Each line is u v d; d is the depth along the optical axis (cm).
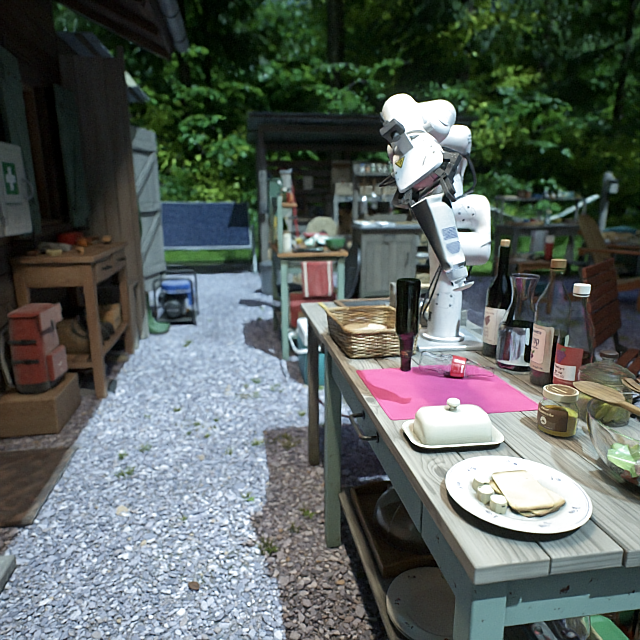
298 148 848.9
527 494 72.9
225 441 257.1
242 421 279.0
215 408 298.4
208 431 266.8
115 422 279.6
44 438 262.0
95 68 389.2
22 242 303.3
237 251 1043.0
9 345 280.0
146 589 160.8
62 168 384.7
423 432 89.4
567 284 702.3
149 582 163.9
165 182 1181.9
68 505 204.7
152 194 657.2
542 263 511.3
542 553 63.7
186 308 559.4
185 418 281.8
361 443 254.3
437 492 76.5
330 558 173.4
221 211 832.6
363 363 135.2
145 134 634.4
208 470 230.3
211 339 438.7
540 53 1475.1
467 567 63.4
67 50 408.8
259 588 162.3
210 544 182.0
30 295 311.3
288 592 160.5
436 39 1285.3
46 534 188.7
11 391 268.6
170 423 277.4
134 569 170.7
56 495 211.5
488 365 133.6
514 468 80.3
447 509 72.4
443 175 92.8
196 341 432.1
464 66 1337.6
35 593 159.9
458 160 93.3
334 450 169.8
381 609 125.5
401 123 102.0
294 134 812.4
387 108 106.6
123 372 358.2
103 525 192.2
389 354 139.7
